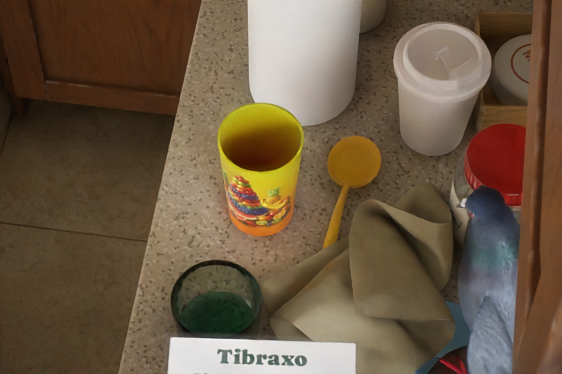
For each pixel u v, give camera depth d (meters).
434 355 1.406
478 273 1.192
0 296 2.482
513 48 1.570
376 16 1.616
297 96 1.519
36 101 2.710
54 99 2.558
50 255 2.526
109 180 2.612
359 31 1.625
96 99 2.539
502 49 1.570
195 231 1.490
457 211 1.425
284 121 1.431
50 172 2.622
